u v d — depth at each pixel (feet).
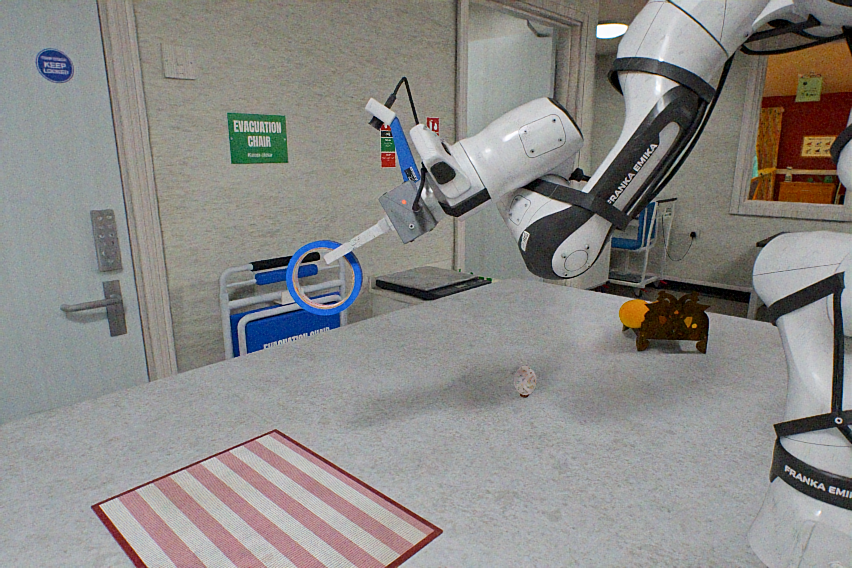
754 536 2.205
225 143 5.333
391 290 6.892
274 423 3.223
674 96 1.873
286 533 2.272
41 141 4.268
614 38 15.832
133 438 3.055
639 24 1.975
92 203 4.594
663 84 1.889
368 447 2.959
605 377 3.874
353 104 6.354
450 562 2.129
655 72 1.894
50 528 2.324
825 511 1.937
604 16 13.263
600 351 4.380
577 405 3.447
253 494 2.532
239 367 4.063
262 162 5.641
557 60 9.925
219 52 5.142
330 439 3.042
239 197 5.532
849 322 1.808
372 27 6.364
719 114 16.413
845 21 1.768
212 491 2.555
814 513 1.950
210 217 5.350
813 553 1.962
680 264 17.994
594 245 2.076
